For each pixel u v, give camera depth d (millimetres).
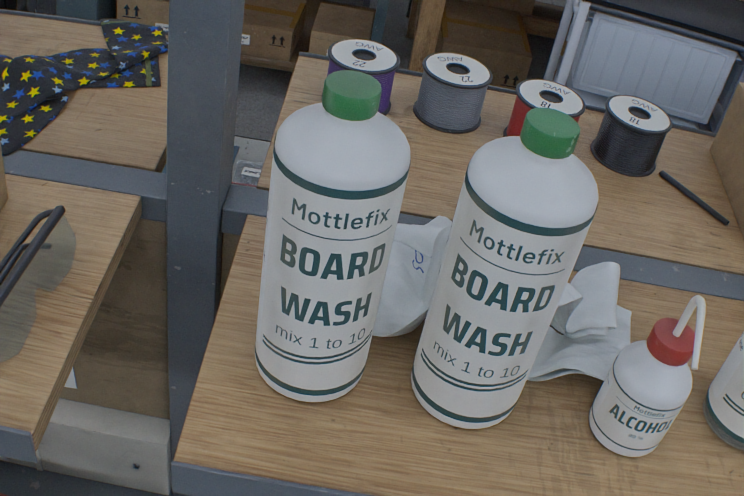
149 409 981
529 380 650
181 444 560
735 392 606
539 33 4137
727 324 742
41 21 987
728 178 917
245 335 646
